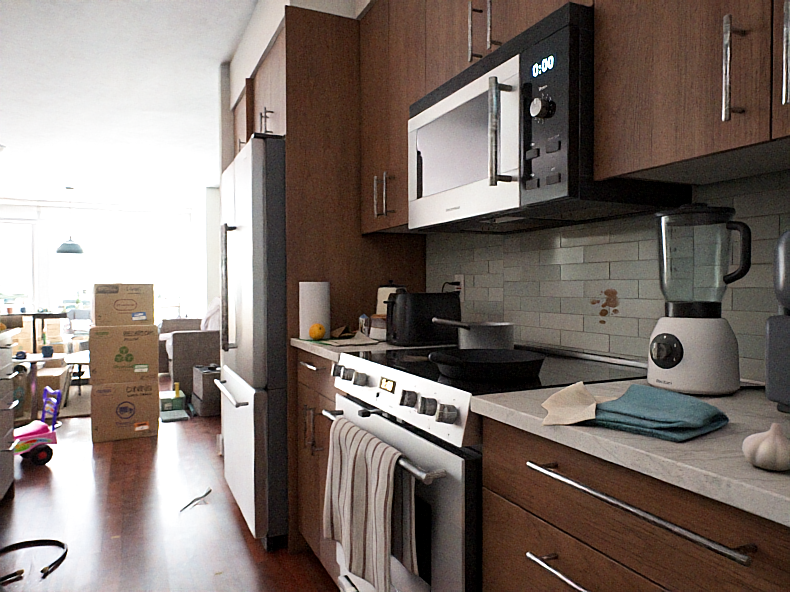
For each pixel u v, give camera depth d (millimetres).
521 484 999
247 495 2454
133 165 6776
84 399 5573
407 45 2027
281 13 2440
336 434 1547
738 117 929
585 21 1211
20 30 3207
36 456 3506
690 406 848
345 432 1498
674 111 1038
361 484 1394
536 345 1850
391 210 2137
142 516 2756
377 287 2502
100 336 4082
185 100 4419
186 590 2083
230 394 2569
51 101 4433
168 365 7042
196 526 2639
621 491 794
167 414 4872
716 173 1208
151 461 3625
